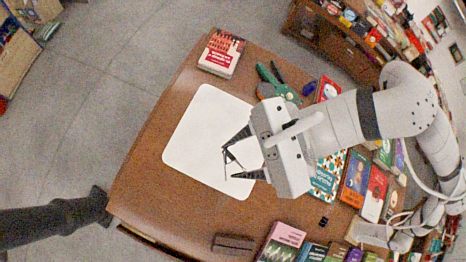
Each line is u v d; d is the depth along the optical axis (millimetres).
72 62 1640
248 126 304
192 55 707
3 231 317
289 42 1849
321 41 1660
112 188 603
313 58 1828
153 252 1305
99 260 1241
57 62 1636
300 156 143
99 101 1556
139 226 555
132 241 1313
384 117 127
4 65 1177
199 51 711
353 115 158
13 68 1343
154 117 639
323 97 658
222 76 686
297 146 147
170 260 1298
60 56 1655
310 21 1739
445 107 947
